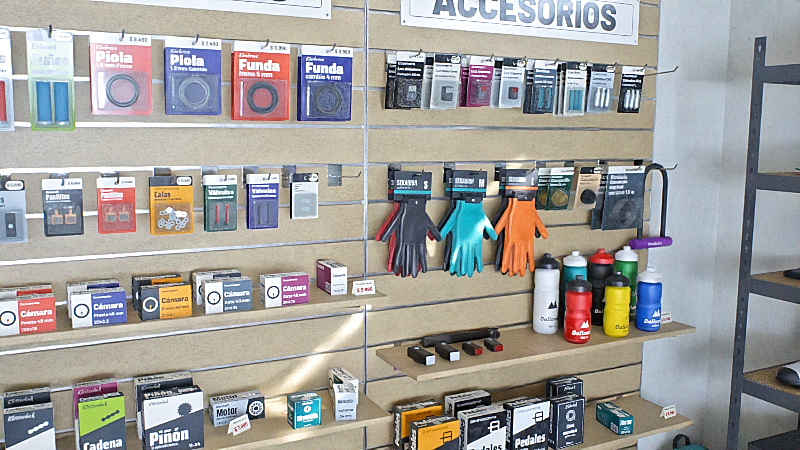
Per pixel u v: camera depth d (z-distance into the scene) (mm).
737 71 2529
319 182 1880
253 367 1855
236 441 1647
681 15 2433
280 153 1823
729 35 2550
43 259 1608
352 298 1756
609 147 2328
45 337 1434
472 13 2030
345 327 1964
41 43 1456
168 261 1725
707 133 2558
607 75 2148
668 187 2498
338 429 1741
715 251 2650
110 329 1490
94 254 1646
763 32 2432
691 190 2553
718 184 2615
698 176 2562
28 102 1549
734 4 2525
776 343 2449
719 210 2625
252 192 1683
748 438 2563
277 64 1676
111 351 1688
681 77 2466
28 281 1589
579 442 2113
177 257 1734
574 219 2295
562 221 2273
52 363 1631
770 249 2452
